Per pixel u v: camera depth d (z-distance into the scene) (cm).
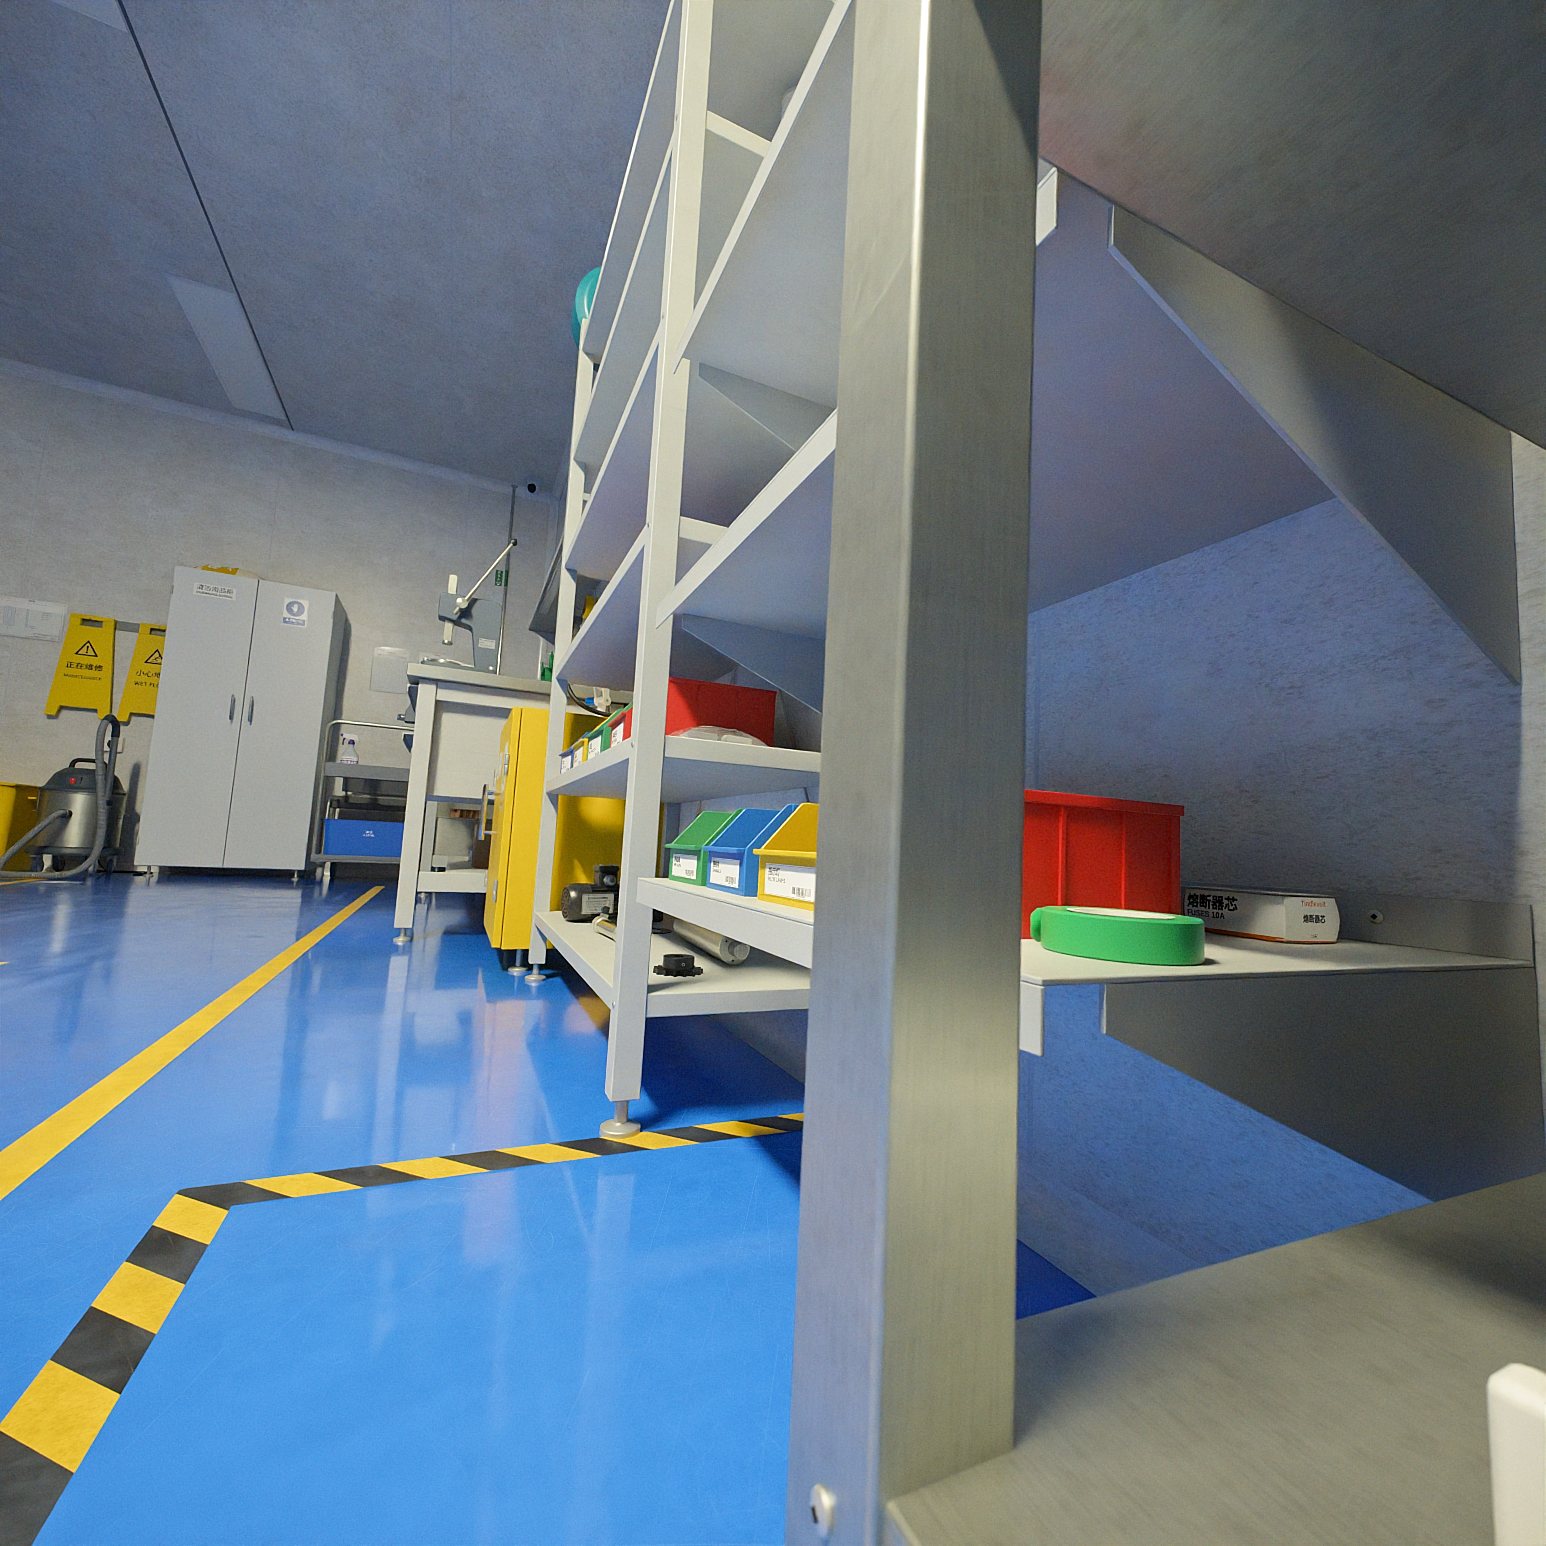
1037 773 72.0
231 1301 51.1
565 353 390.1
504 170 285.4
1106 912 33.9
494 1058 108.5
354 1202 65.1
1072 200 28.1
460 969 177.3
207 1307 50.3
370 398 440.8
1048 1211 65.9
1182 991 26.9
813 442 44.9
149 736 443.0
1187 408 40.4
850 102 53.8
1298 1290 20.8
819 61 49.5
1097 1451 14.7
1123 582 64.6
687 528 90.4
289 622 439.0
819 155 58.0
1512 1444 11.4
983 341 16.2
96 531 439.1
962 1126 14.6
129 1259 55.1
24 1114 80.8
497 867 179.8
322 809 474.0
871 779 15.3
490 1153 76.1
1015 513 16.3
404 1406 42.5
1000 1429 14.5
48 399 434.0
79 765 428.6
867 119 18.3
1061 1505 13.4
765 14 107.2
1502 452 40.6
